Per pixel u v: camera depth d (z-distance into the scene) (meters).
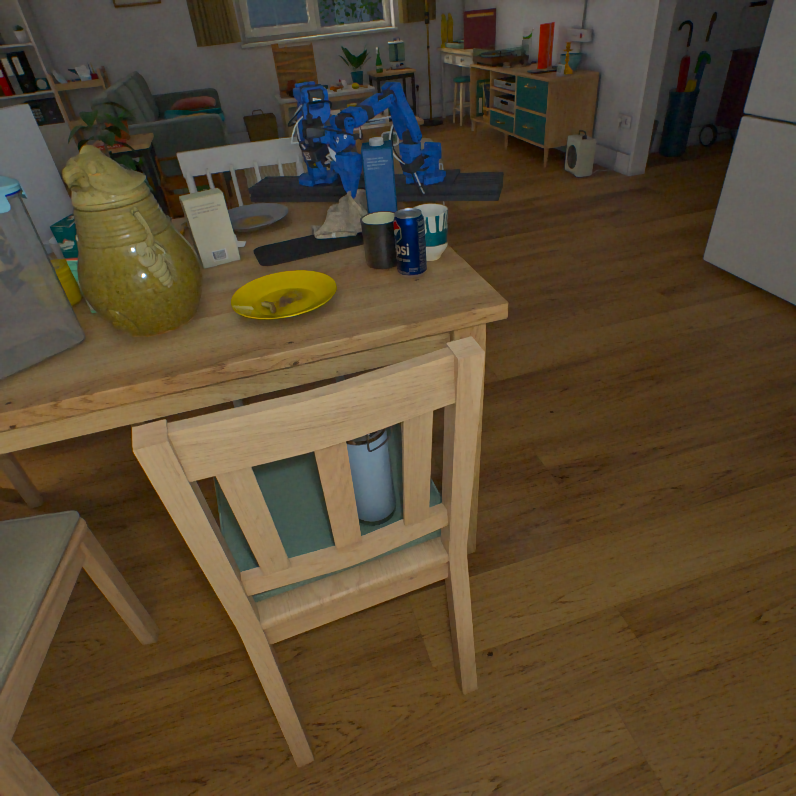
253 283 1.063
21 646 0.854
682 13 3.836
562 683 1.148
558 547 1.422
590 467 1.643
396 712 1.129
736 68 3.930
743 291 2.428
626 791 0.988
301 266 1.163
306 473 1.077
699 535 1.415
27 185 1.288
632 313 2.355
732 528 1.424
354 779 1.039
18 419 0.820
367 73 5.813
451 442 0.732
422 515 0.830
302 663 1.230
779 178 2.150
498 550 1.430
